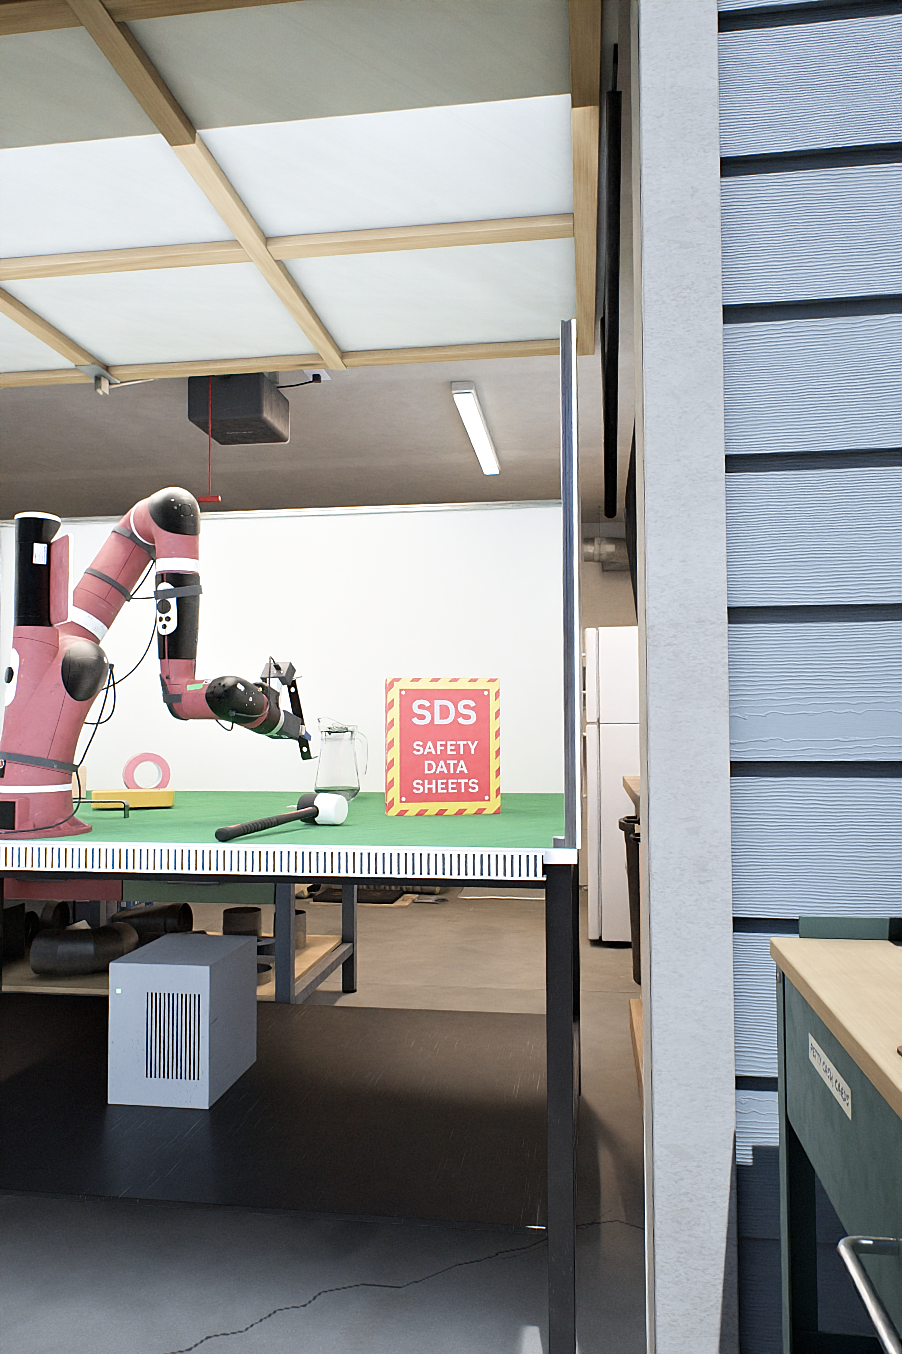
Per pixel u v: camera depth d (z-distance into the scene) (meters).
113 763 3.068
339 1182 1.760
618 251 1.615
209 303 2.273
